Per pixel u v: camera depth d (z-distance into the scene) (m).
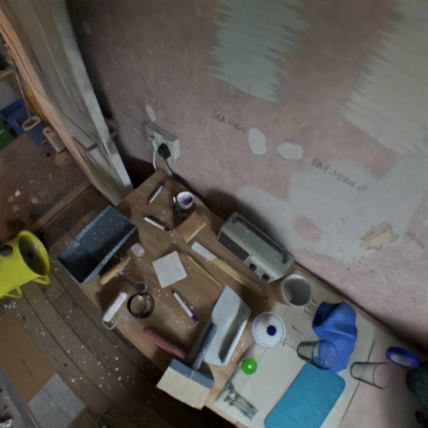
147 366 1.102
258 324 0.554
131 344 1.157
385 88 0.238
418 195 0.302
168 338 0.549
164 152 0.681
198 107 0.507
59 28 0.323
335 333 0.574
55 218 1.535
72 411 0.877
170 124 0.635
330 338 0.564
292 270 0.707
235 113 0.450
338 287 0.679
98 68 0.653
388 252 0.431
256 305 0.635
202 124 0.544
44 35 0.390
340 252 0.548
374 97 0.257
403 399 0.476
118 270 0.633
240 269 0.694
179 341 0.560
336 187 0.416
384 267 0.470
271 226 0.684
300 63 0.293
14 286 1.031
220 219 0.788
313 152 0.395
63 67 0.434
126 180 0.835
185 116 0.564
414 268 0.402
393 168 0.307
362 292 0.605
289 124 0.386
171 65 0.457
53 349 1.058
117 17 0.430
